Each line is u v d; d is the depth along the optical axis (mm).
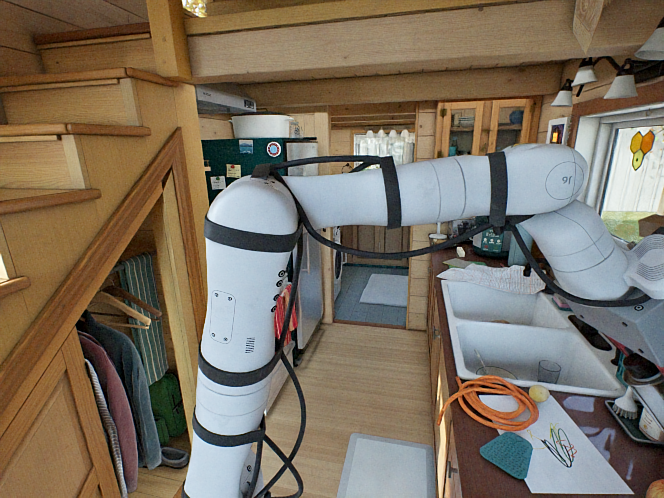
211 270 346
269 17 1209
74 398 1039
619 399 926
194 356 1607
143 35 1316
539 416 926
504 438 851
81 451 1071
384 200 365
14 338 866
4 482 865
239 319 362
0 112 1323
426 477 1744
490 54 1107
